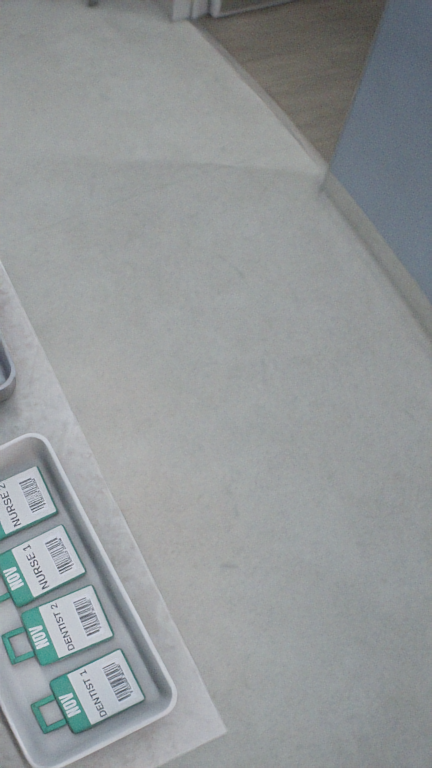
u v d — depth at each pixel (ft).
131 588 1.319
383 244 5.033
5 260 5.279
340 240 5.367
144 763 1.223
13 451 1.327
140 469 4.764
